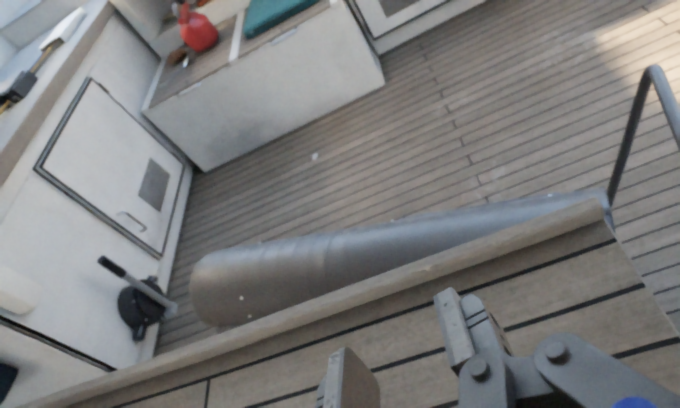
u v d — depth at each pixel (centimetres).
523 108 161.5
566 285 42.6
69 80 183.0
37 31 269.2
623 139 84.5
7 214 137.1
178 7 243.3
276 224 186.9
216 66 200.7
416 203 157.8
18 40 272.1
